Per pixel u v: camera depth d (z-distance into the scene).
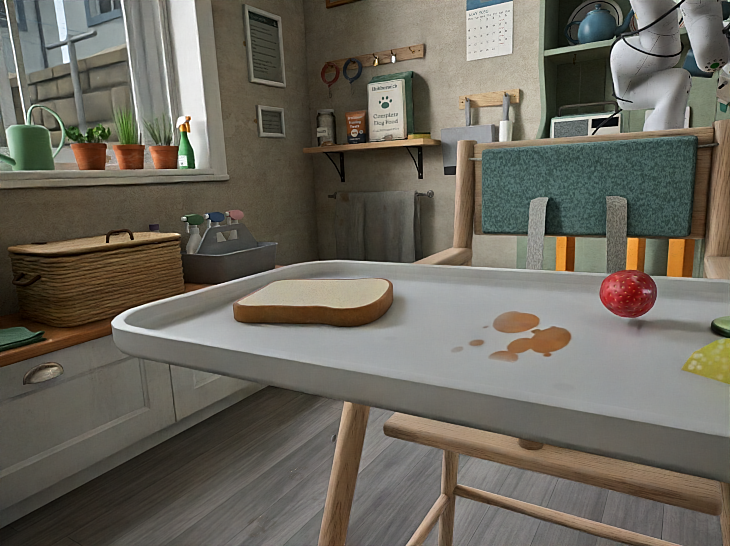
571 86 2.131
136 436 1.576
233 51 2.382
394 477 1.457
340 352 0.308
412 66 2.515
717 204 0.655
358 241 2.759
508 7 2.233
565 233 0.750
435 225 2.604
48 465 1.360
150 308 0.386
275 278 0.510
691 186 0.664
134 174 1.962
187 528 1.283
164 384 1.649
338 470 0.596
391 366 0.282
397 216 2.622
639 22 1.259
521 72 2.257
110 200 1.921
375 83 2.499
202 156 2.313
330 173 2.883
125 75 2.127
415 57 2.483
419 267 0.504
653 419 0.181
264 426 1.792
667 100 1.343
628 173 0.696
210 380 1.815
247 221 2.524
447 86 2.442
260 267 2.112
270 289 0.432
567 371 0.265
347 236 2.822
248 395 2.048
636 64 1.323
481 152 0.803
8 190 1.634
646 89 1.371
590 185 0.721
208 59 2.247
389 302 0.403
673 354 0.282
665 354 0.283
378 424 1.770
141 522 1.314
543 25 1.940
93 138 1.865
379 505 1.337
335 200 2.899
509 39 2.254
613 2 1.987
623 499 1.322
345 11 2.652
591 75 2.086
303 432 1.737
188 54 2.243
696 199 0.676
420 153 2.571
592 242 1.812
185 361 0.299
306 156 2.880
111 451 1.509
